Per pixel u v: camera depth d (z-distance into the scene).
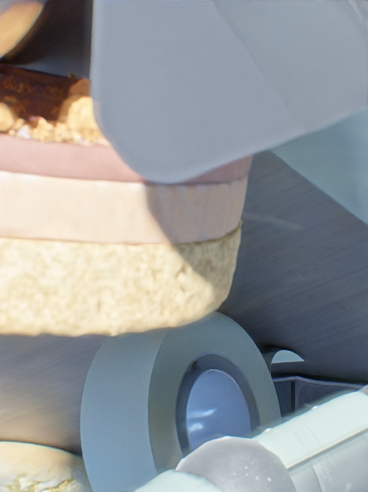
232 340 0.323
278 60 0.121
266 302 0.314
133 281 0.152
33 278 0.145
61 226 0.145
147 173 0.128
